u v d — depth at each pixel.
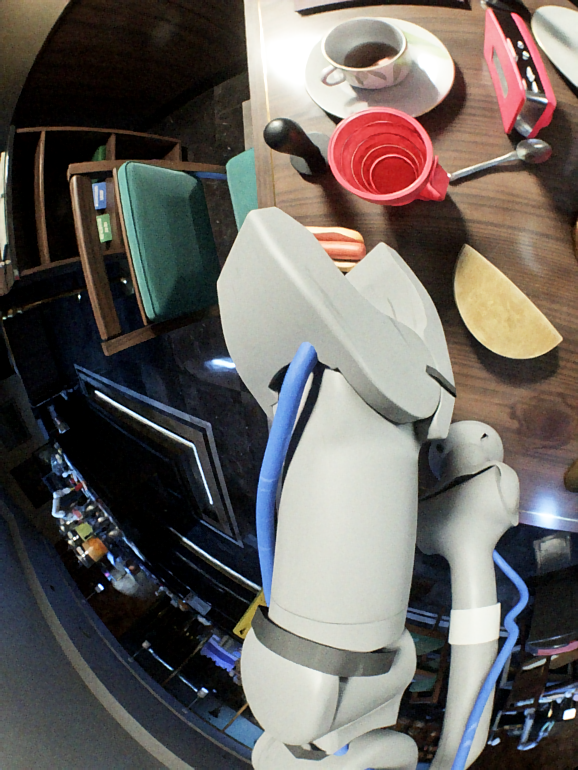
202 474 2.406
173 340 1.773
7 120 0.381
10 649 0.711
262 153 0.268
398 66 0.110
